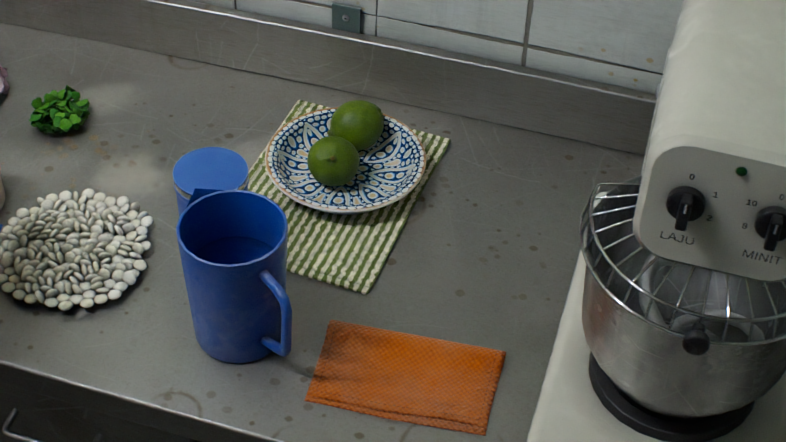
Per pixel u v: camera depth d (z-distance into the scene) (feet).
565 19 5.180
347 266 4.875
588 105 5.350
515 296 4.806
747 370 3.725
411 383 4.469
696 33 3.569
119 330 4.613
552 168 5.356
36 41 5.920
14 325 4.610
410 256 4.945
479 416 4.367
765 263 3.421
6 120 5.480
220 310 4.303
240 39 5.668
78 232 4.932
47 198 5.050
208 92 5.662
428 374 4.501
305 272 4.844
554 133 5.501
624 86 5.310
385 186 5.188
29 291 4.676
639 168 5.376
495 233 5.055
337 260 4.896
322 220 5.057
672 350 3.689
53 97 5.490
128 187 5.184
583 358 4.329
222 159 4.793
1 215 5.038
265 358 4.542
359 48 5.508
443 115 5.593
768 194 3.266
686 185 3.328
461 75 5.444
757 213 3.312
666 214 3.413
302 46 5.592
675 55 3.550
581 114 5.392
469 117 5.589
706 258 3.472
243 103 5.611
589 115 5.382
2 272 4.750
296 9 5.550
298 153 5.314
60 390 4.473
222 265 4.138
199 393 4.414
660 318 3.865
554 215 5.143
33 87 5.658
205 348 4.520
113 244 4.876
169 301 4.728
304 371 4.505
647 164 3.339
